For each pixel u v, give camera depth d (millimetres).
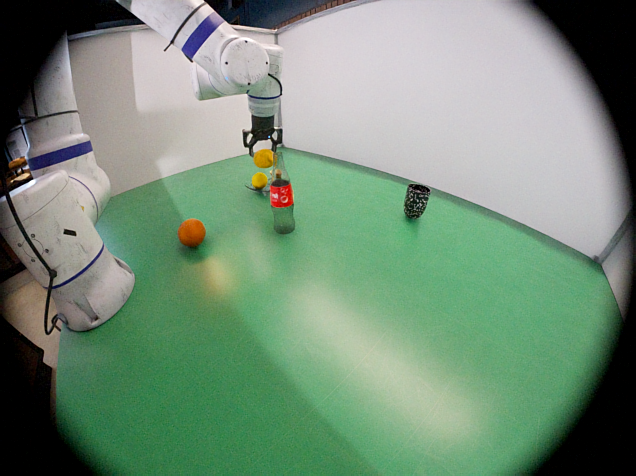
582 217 424
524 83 419
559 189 464
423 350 286
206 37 254
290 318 345
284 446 190
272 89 501
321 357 288
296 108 1239
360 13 672
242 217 629
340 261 463
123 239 540
